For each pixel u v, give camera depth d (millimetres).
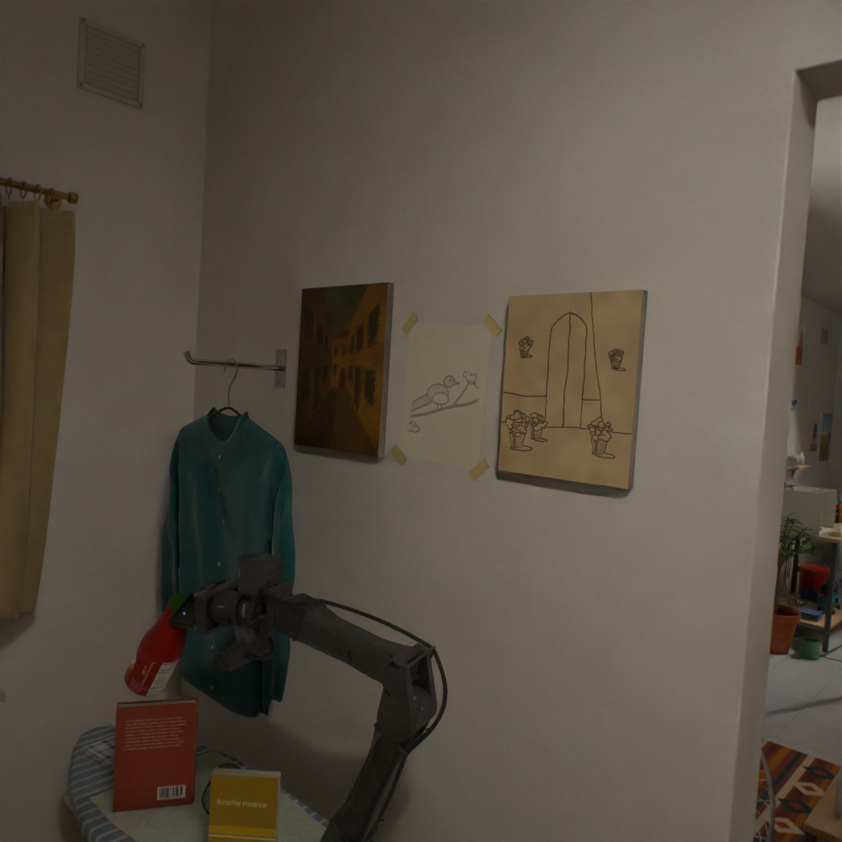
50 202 1643
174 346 1902
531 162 1229
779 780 3418
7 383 1493
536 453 1198
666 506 1067
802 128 995
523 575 1236
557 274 1194
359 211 1517
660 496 1073
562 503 1185
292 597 1217
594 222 1148
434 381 1373
